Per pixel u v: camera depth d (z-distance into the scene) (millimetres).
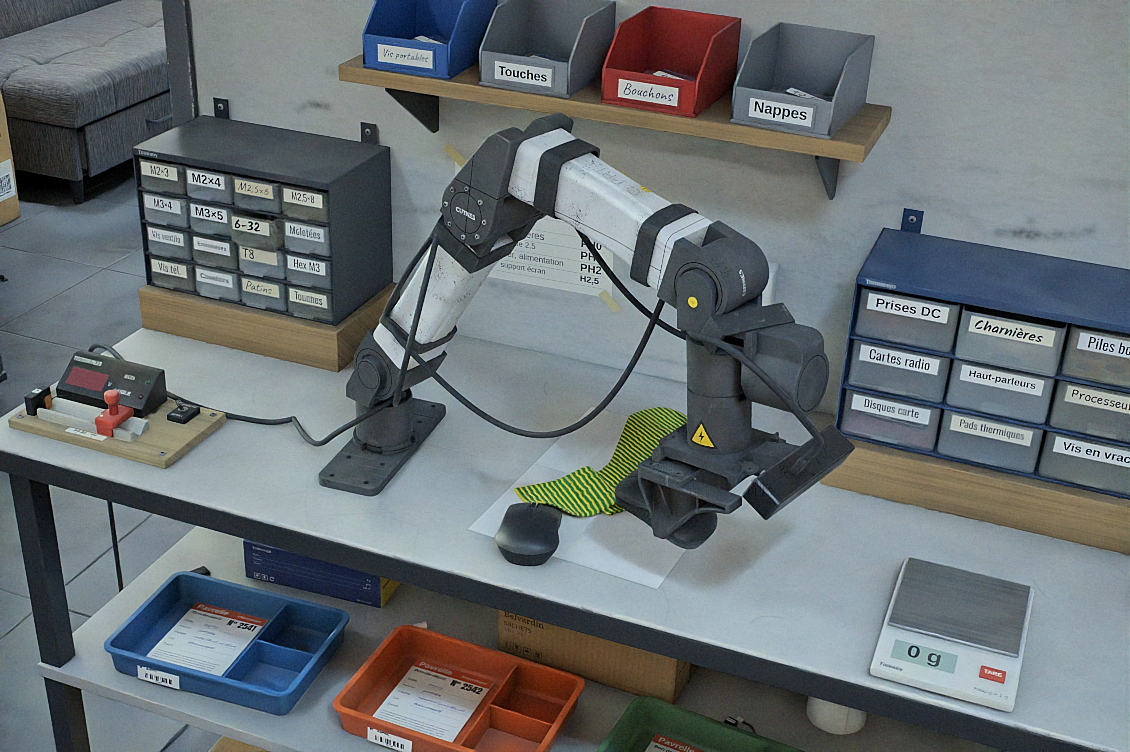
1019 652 1273
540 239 1741
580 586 1368
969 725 1233
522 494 1503
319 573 1866
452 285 1385
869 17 1481
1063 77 1435
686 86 1435
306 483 1512
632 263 1213
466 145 1725
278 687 1712
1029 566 1426
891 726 1696
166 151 1714
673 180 1643
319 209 1706
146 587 1882
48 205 4545
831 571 1406
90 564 2846
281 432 1605
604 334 1767
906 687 1254
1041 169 1482
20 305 3887
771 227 1623
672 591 1366
